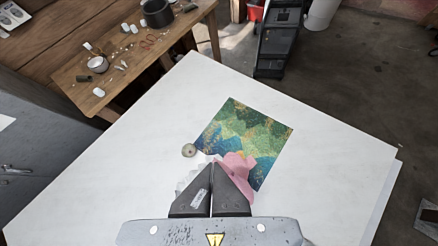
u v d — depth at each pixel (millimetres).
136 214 643
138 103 897
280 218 111
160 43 909
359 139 639
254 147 686
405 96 1443
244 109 775
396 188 1160
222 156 690
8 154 682
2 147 654
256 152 676
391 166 585
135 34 986
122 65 875
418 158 1220
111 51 947
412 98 1425
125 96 1434
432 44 1507
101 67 829
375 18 1905
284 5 1039
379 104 1447
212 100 830
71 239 639
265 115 744
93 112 778
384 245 1039
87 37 987
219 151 702
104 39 1014
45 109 699
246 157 673
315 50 1830
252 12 2105
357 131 654
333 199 565
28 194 841
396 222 1079
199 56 989
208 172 172
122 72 850
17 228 691
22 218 707
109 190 703
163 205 642
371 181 572
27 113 658
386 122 1370
